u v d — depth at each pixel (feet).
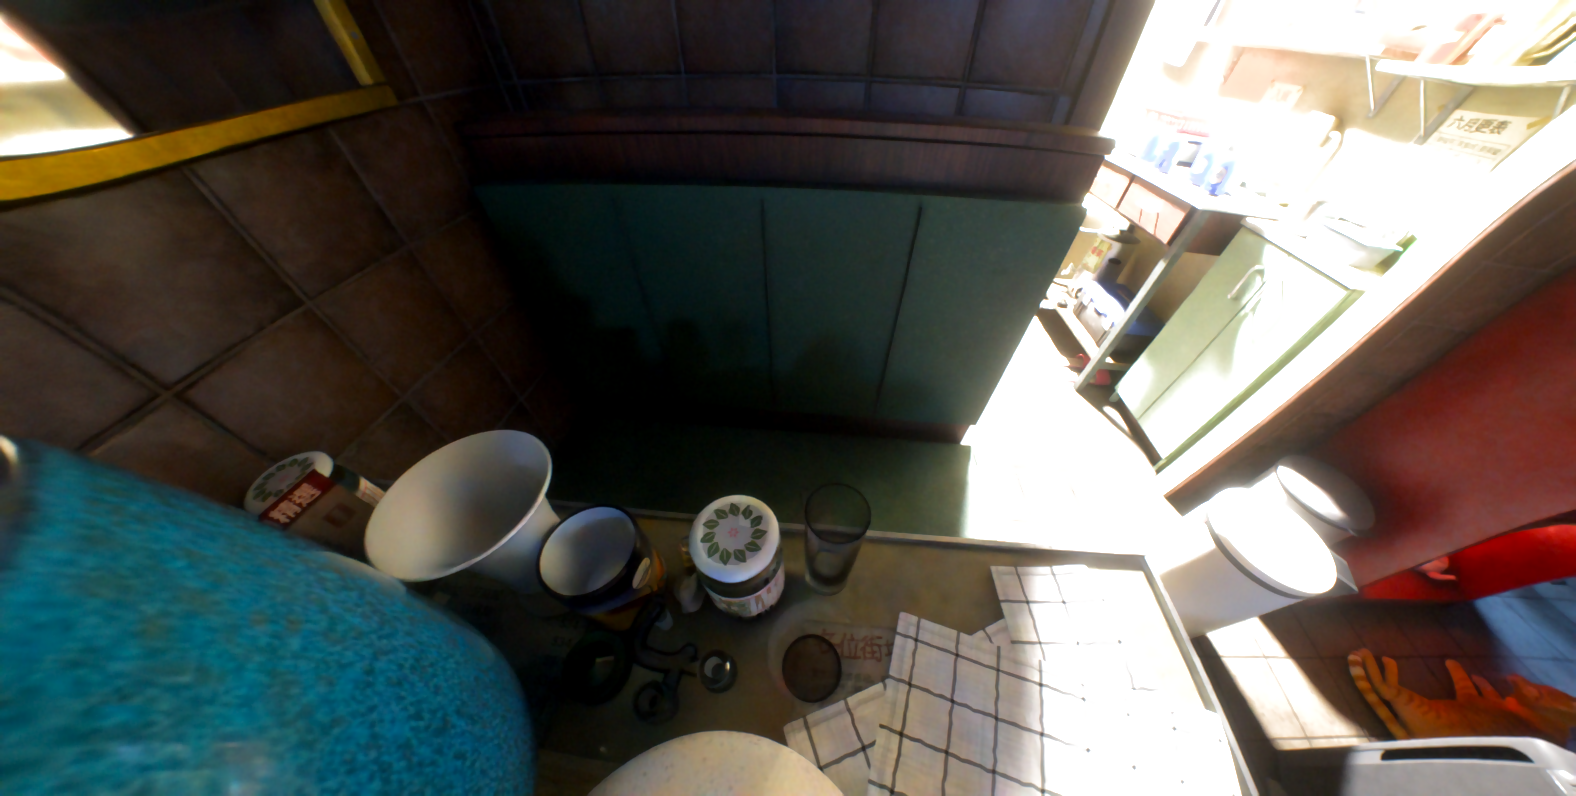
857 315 2.203
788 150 1.727
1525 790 1.409
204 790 0.261
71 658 0.227
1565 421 1.889
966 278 1.972
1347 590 2.248
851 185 1.772
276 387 1.187
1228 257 3.644
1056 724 0.955
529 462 0.984
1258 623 3.282
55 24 0.671
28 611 0.221
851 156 1.721
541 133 1.730
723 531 0.924
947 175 1.737
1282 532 2.426
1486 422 2.223
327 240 1.293
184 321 0.949
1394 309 2.305
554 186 1.807
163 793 0.240
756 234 1.907
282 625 0.382
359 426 1.467
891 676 1.047
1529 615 3.153
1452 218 1.974
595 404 3.184
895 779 0.892
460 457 0.965
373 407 1.516
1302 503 2.910
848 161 1.738
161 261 0.888
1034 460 4.642
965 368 2.425
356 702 0.416
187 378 0.969
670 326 2.389
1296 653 3.083
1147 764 0.887
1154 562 3.031
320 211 1.258
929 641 1.110
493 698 0.669
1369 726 2.651
